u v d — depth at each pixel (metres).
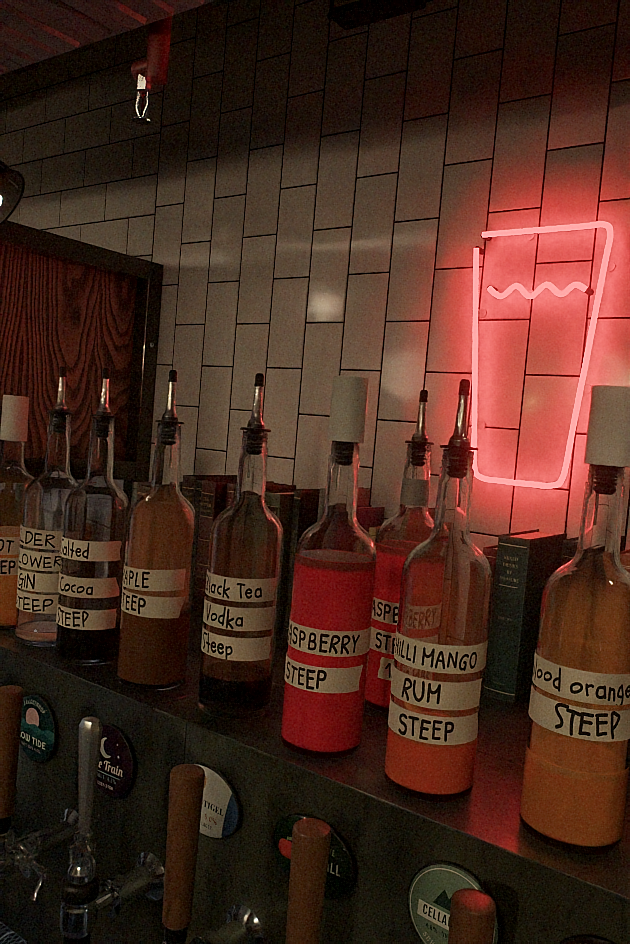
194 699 0.885
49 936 0.970
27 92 1.796
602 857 0.613
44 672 0.976
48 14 0.793
